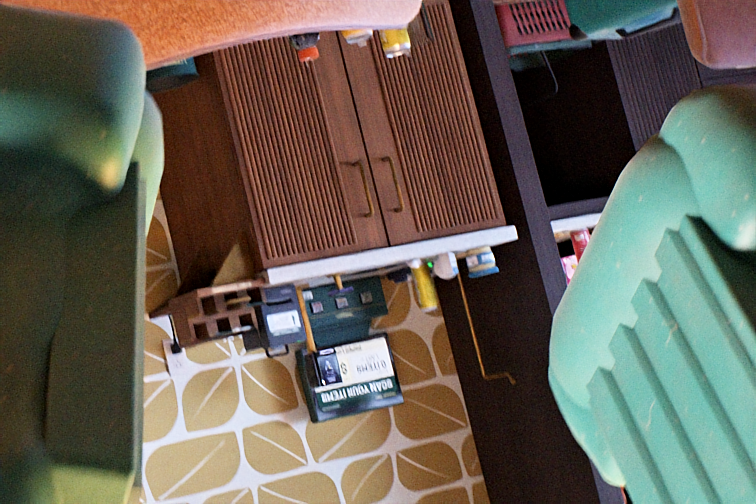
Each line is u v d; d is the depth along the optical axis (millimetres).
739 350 118
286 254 4874
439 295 5667
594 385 138
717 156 125
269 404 5346
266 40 5010
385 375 5412
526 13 5480
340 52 5114
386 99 5132
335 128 5044
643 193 130
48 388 103
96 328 108
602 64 5565
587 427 142
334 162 5010
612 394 135
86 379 104
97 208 117
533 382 5287
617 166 5568
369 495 5414
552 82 5797
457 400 5623
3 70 115
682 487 124
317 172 4977
